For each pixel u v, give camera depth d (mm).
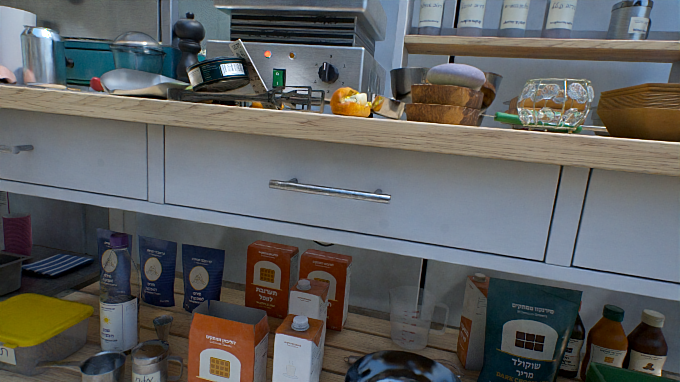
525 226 472
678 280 442
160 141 579
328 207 531
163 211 598
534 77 1056
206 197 576
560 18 858
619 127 506
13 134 645
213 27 1260
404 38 910
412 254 512
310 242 1299
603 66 1014
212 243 1394
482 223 484
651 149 395
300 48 642
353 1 619
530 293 852
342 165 516
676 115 428
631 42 804
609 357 924
